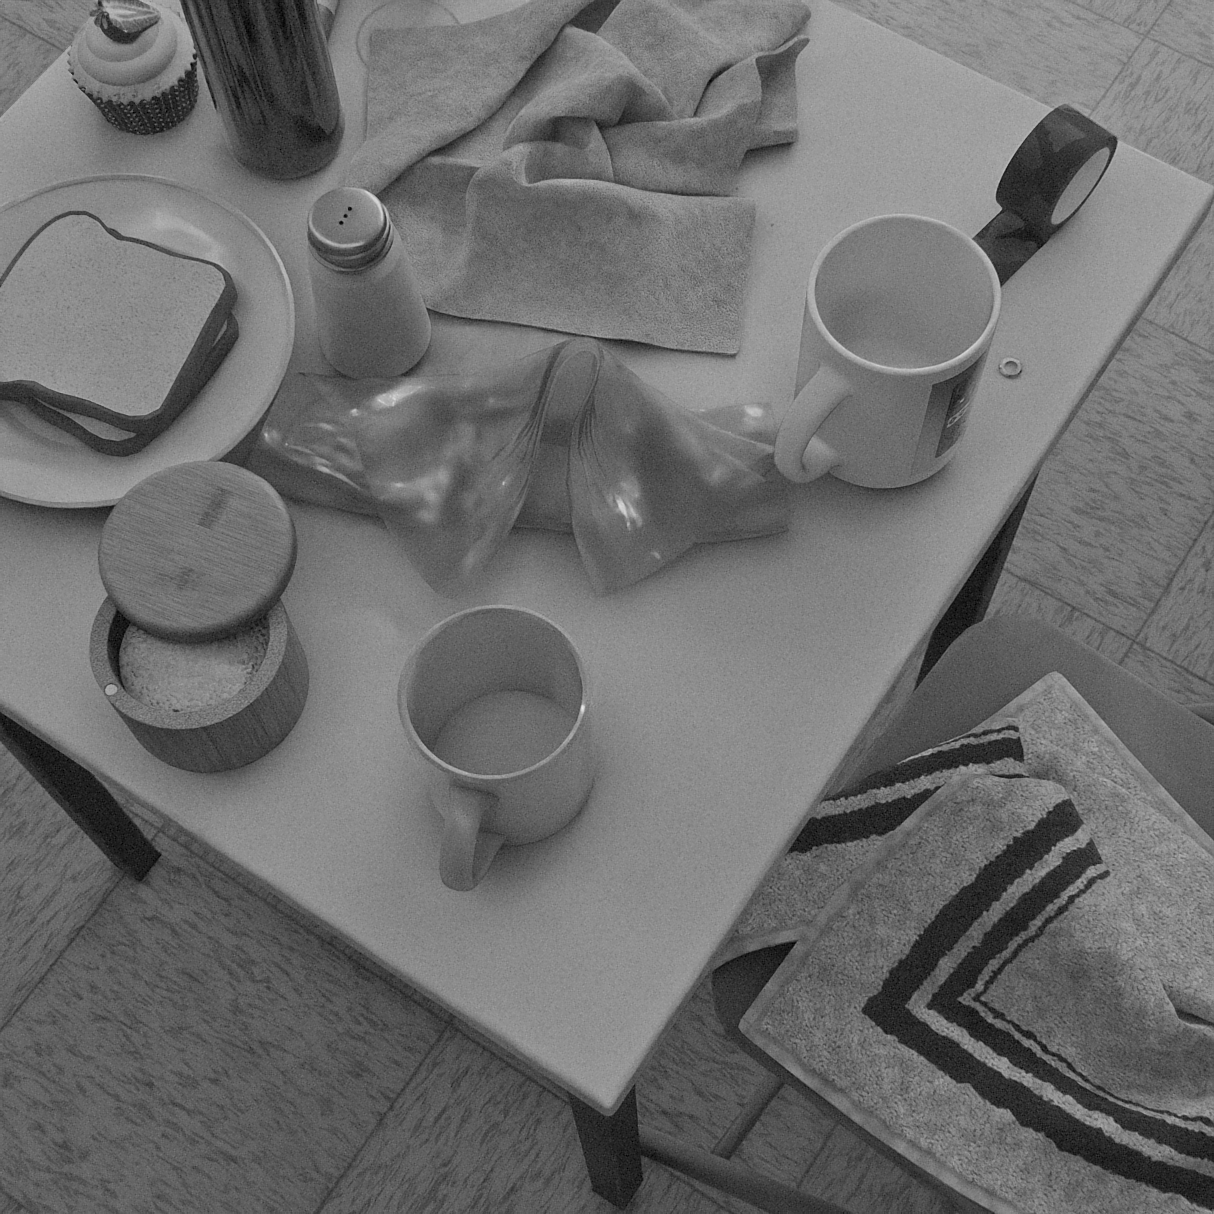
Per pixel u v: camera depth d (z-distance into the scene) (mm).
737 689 923
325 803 906
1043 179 977
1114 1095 1117
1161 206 1027
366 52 1085
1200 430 1807
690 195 1026
